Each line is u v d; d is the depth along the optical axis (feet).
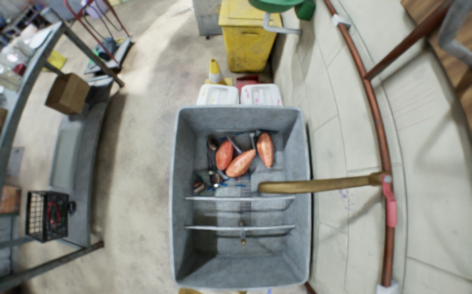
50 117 4.157
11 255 2.558
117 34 5.269
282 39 3.470
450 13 0.182
